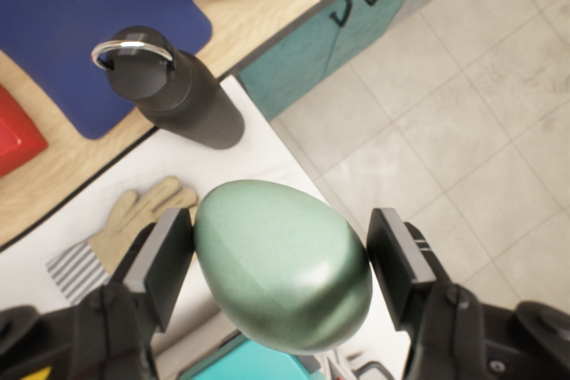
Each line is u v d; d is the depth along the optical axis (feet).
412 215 4.448
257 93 2.668
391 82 4.378
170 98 0.697
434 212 4.444
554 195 4.419
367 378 1.527
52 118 1.491
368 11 2.670
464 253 4.463
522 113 4.377
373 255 0.356
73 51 1.464
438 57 4.358
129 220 1.396
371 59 4.368
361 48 3.844
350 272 0.318
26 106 1.490
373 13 2.822
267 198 0.337
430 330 0.206
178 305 1.521
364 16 2.727
